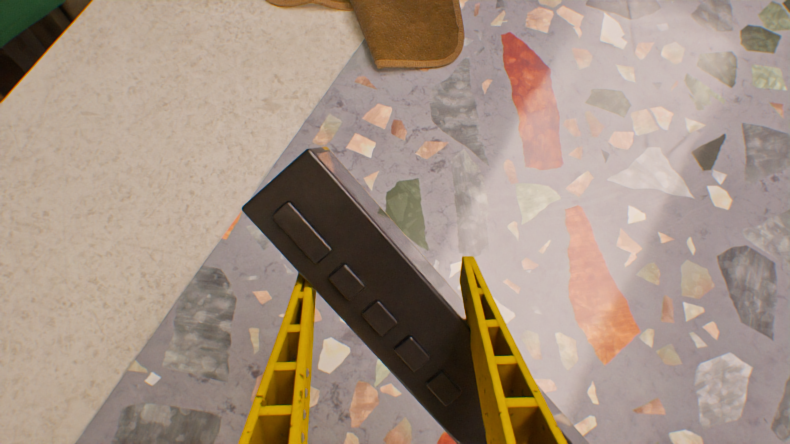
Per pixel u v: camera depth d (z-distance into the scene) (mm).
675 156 410
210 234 369
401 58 402
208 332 352
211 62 399
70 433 333
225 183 379
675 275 387
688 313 382
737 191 407
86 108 383
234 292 359
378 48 400
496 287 375
